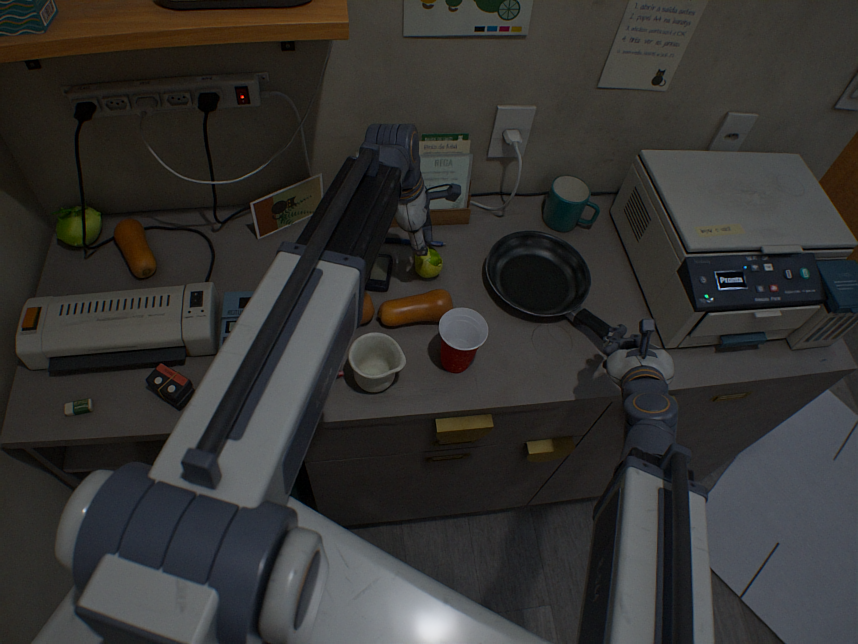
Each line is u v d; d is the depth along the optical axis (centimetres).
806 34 97.5
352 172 61.9
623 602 41.5
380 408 96.3
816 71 105.0
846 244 100.4
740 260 98.2
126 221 106.9
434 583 52.6
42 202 109.8
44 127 95.5
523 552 160.2
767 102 111.1
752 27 95.8
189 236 113.2
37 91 89.4
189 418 42.5
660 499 51.4
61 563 37.1
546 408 101.8
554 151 117.4
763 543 164.3
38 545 99.2
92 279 106.0
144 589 33.8
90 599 32.9
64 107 93.0
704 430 125.9
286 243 56.9
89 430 90.0
